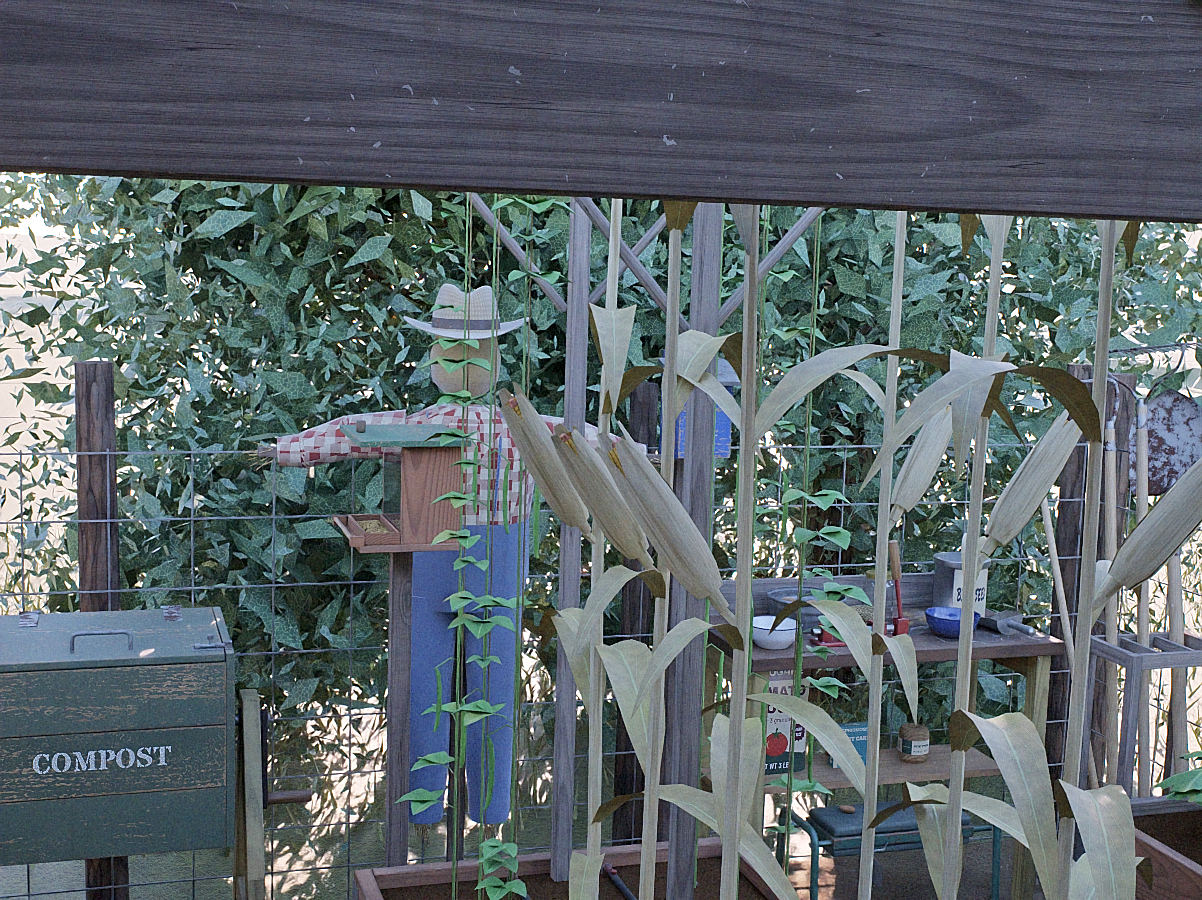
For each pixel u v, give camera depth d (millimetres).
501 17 1309
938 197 1458
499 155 1325
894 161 1439
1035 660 4186
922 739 4394
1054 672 4762
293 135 1270
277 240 4439
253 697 3553
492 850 2710
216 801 3363
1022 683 5352
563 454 1993
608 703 5204
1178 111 1525
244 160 1261
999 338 4948
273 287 4318
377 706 4525
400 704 3427
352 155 1287
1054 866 1792
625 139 1357
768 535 5754
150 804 3320
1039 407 5474
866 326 6186
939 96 1444
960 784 2275
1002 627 4205
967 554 2227
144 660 3274
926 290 5045
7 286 5124
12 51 1197
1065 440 2239
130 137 1232
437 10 1291
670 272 2023
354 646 4452
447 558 3728
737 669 1834
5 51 1195
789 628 4058
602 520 2028
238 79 1251
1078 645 1990
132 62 1224
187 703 3314
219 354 4645
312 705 5857
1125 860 1675
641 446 3831
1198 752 3835
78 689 3241
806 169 1413
